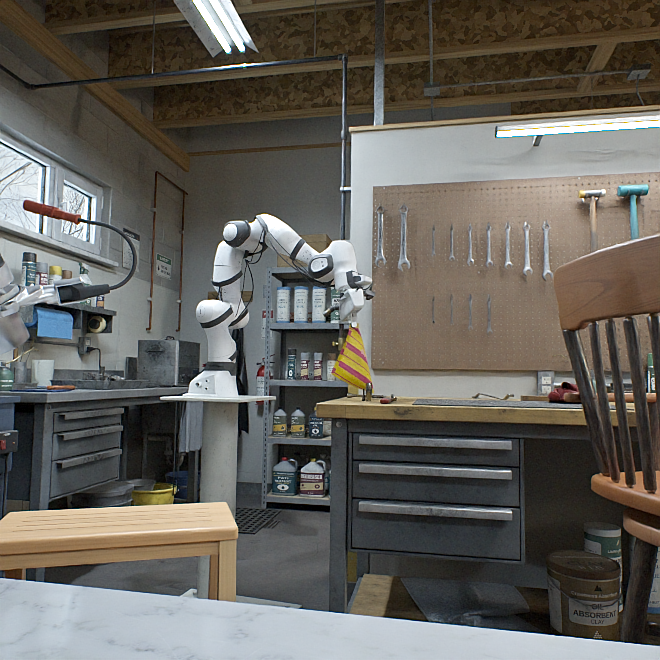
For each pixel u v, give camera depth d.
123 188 3.929
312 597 2.462
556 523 2.244
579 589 1.673
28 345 3.011
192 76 3.584
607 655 0.529
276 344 4.607
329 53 3.444
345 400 1.920
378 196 2.467
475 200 2.384
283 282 4.622
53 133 3.212
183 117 4.283
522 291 2.317
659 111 2.289
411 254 2.419
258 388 4.485
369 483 1.697
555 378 2.287
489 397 2.331
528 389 2.304
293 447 4.512
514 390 2.314
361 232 2.492
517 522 1.607
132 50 3.715
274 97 4.150
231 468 2.179
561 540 2.235
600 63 3.359
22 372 2.733
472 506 1.634
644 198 2.254
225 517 1.178
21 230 2.882
